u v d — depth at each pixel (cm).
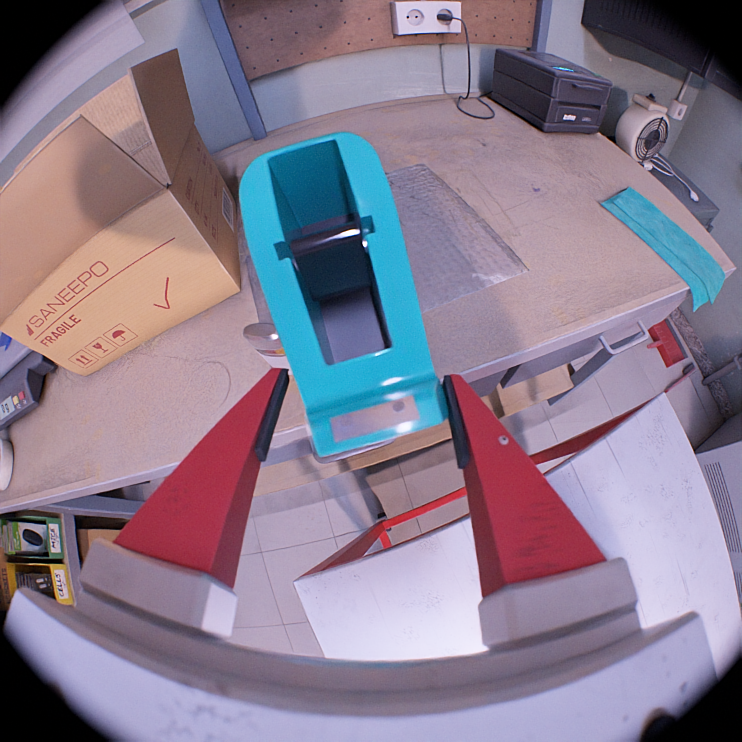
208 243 26.4
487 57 47.9
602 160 41.0
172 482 5.7
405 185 39.2
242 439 7.0
